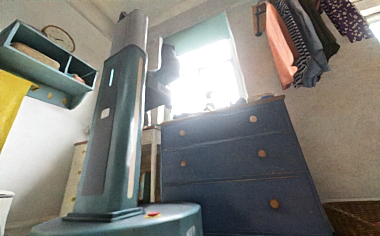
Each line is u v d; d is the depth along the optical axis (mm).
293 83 1229
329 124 1161
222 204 840
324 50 925
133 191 490
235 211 806
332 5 1132
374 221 872
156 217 419
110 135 537
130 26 783
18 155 1165
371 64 1195
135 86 622
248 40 1711
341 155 1074
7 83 1119
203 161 963
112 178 467
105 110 607
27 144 1222
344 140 1096
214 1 2167
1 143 1032
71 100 1581
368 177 989
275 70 1470
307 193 723
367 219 885
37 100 1340
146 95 778
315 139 1161
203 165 955
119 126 534
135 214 464
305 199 718
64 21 1720
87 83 1595
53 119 1415
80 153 1435
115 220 411
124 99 577
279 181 779
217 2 2135
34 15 1466
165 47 989
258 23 1558
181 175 986
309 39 934
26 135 1228
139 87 641
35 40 1252
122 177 474
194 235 457
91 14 2086
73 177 1359
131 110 572
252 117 910
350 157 1053
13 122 1131
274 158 822
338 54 1309
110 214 418
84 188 514
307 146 1164
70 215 503
